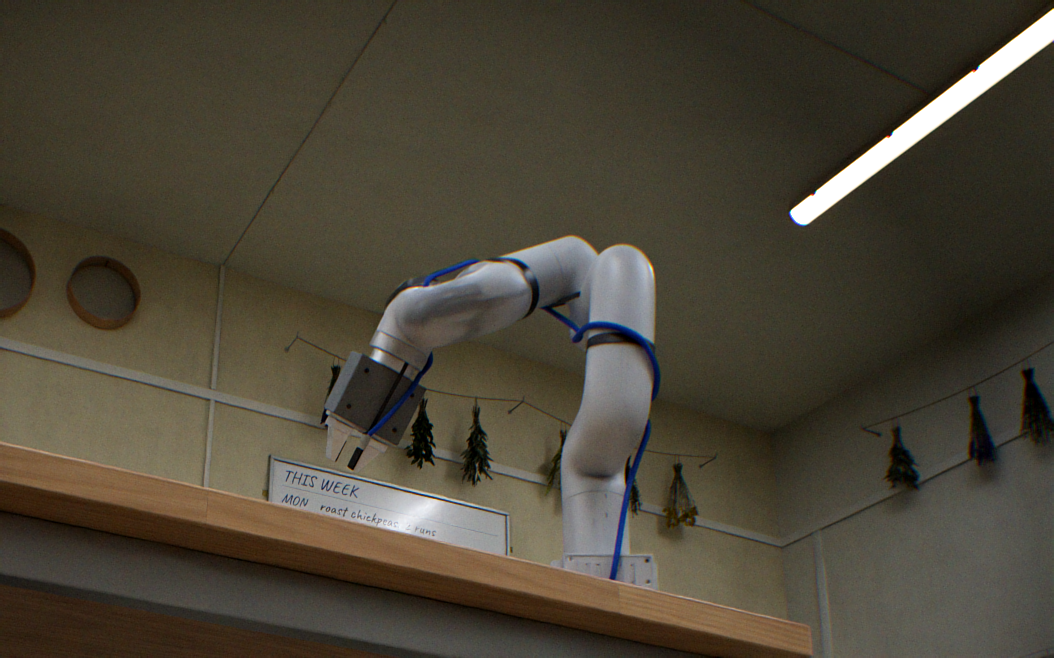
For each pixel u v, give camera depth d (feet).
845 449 17.200
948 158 12.760
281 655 4.826
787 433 18.342
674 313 15.820
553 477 16.323
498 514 16.053
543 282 5.226
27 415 13.759
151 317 14.749
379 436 5.330
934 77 11.698
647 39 11.521
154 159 13.503
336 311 15.897
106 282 14.577
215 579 3.845
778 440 18.501
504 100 12.404
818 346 16.341
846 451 17.177
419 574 3.959
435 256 14.952
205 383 14.809
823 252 14.433
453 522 15.723
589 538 4.848
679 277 15.082
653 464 17.467
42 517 3.662
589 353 4.788
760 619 4.504
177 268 15.085
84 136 13.189
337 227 14.509
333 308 15.890
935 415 15.804
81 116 12.895
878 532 16.413
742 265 14.775
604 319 4.791
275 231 14.634
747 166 13.112
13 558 3.597
